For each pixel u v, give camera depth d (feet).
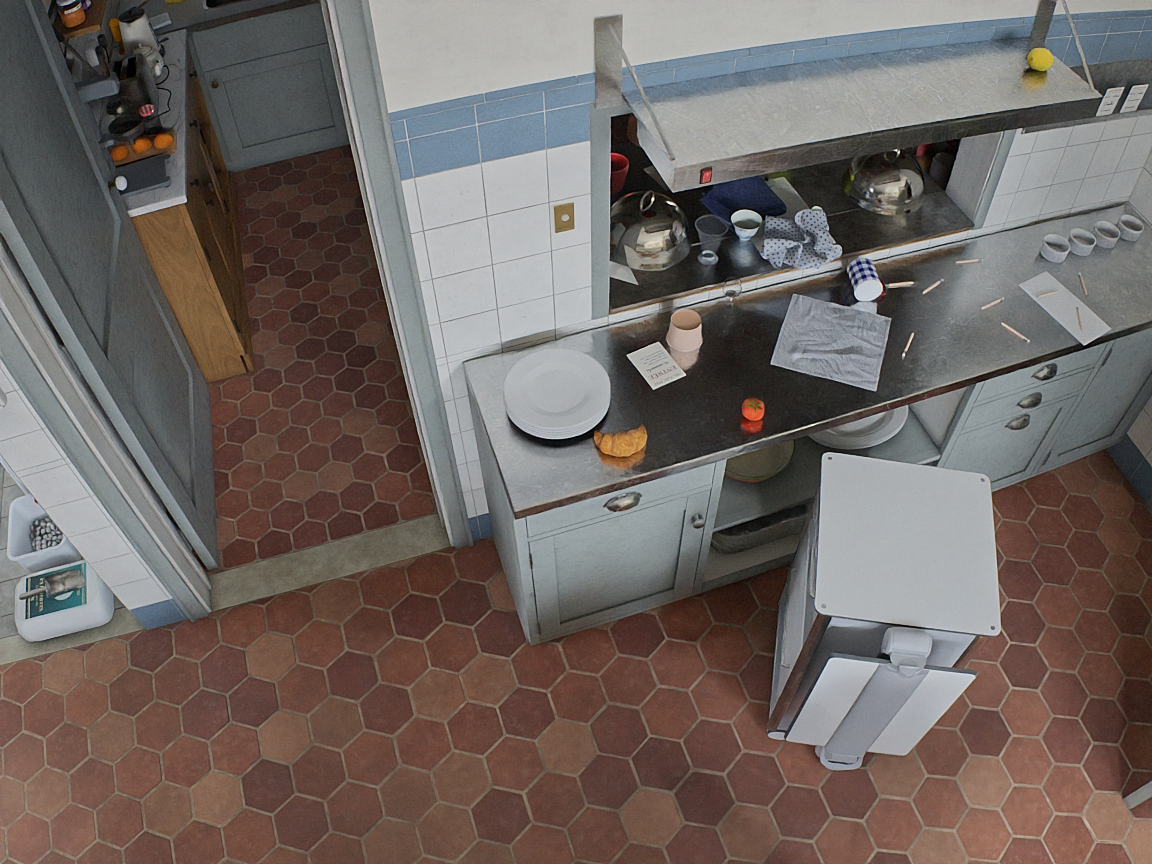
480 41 5.715
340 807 8.287
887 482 7.114
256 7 12.428
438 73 5.796
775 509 8.526
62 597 9.263
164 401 9.316
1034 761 8.361
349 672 9.189
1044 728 8.579
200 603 9.400
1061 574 9.707
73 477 7.381
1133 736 8.428
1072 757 8.351
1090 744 8.424
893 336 8.016
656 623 9.512
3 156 6.013
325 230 13.638
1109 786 8.115
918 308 8.239
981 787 8.237
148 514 8.288
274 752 8.627
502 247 7.102
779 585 9.762
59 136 7.341
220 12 12.406
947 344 7.949
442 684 9.107
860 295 8.247
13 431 6.761
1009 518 10.207
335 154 14.907
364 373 11.788
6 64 6.222
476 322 7.628
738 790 8.362
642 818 8.217
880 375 7.725
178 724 8.784
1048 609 9.439
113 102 8.897
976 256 8.705
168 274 10.250
